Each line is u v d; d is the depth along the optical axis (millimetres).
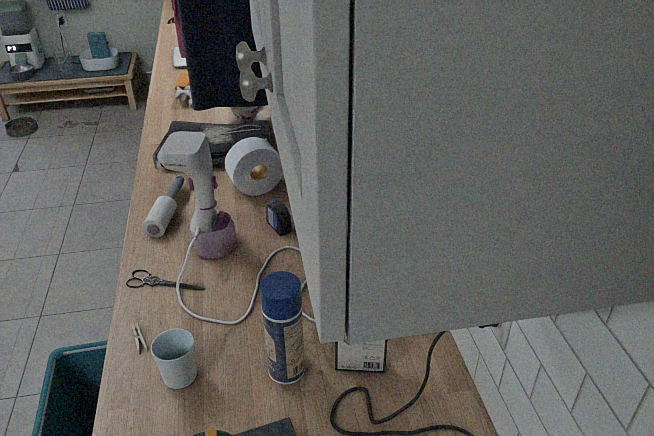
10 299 2501
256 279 1241
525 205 357
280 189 1524
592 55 304
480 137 321
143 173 1592
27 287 2560
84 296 2513
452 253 370
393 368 1055
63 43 4013
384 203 337
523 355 820
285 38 486
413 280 378
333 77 287
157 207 1375
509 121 319
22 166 3379
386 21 273
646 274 416
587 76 311
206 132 1682
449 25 280
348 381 1032
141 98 4102
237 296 1206
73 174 3303
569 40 296
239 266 1281
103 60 3784
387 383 1028
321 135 305
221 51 1664
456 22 280
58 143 3594
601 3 287
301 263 1288
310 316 1159
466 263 377
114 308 1181
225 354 1083
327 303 379
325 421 968
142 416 978
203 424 965
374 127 306
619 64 310
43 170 3340
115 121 3822
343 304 382
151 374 1048
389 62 286
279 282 934
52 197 3120
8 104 3811
